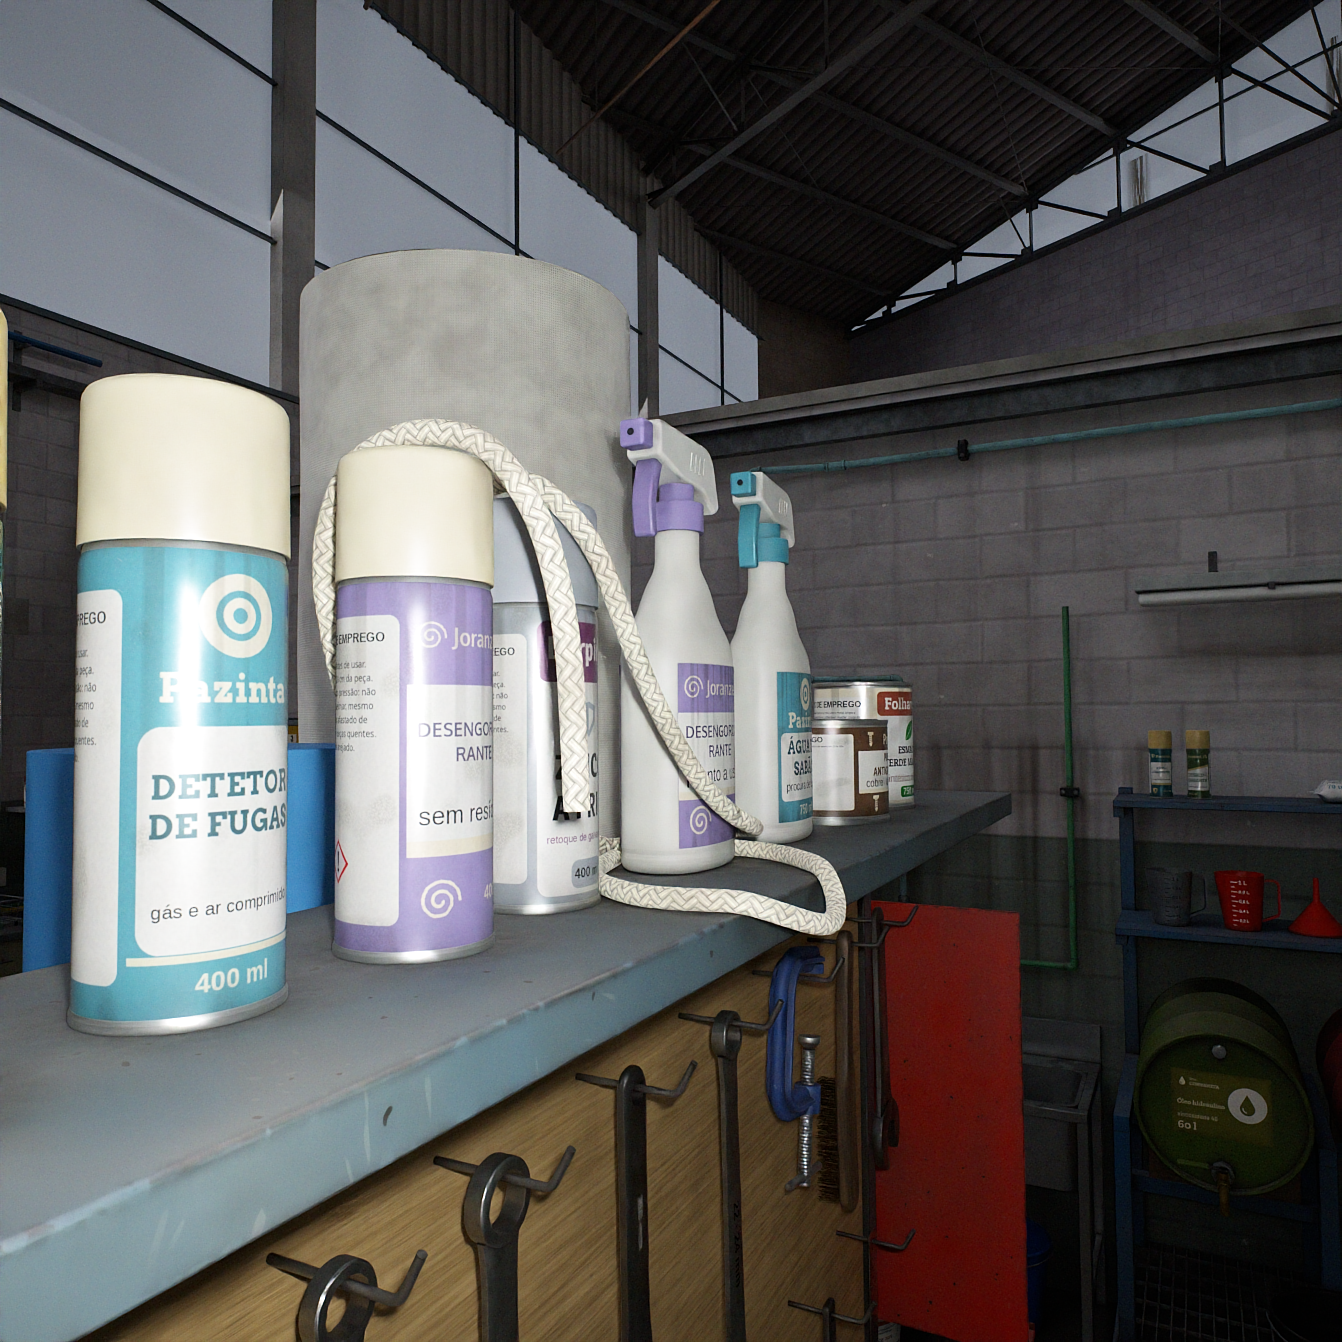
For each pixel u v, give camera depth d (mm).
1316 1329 2388
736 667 729
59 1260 189
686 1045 810
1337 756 2945
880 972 1140
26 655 5224
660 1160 766
